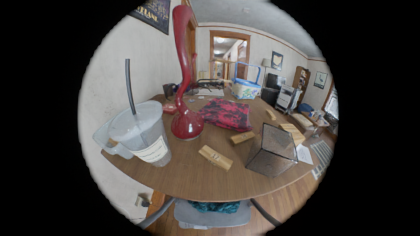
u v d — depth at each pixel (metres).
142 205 0.190
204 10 0.784
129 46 0.191
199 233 0.196
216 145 0.193
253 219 0.255
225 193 0.097
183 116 0.183
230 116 0.285
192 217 0.161
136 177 0.098
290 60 1.518
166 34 0.431
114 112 0.209
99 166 0.094
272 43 1.381
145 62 0.350
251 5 0.438
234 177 0.122
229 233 0.185
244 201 0.213
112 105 0.196
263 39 1.385
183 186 0.107
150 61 0.391
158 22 0.272
